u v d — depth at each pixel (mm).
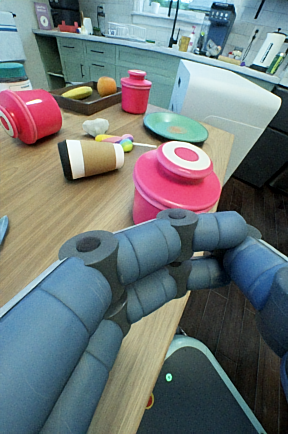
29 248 179
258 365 684
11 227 192
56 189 241
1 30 1255
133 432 101
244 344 737
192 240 52
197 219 52
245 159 1431
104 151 233
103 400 110
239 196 1468
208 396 435
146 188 137
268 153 1283
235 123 549
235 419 406
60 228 201
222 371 481
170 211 60
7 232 187
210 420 401
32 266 167
